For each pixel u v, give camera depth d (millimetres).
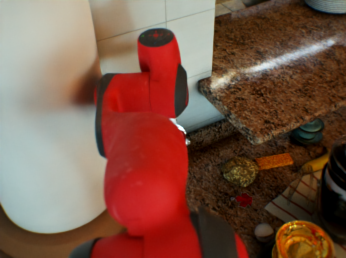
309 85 1167
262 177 1271
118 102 735
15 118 730
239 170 1249
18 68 667
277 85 1170
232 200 1205
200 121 1319
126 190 442
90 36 775
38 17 636
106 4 903
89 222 1002
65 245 968
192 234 433
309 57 1280
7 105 708
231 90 1156
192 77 1179
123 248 441
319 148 1363
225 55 1298
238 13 1519
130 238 452
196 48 1119
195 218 448
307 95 1132
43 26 650
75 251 463
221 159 1332
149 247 433
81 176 897
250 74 1215
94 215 1004
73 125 804
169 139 510
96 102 740
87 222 1000
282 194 1216
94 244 465
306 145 1375
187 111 1257
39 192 874
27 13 621
